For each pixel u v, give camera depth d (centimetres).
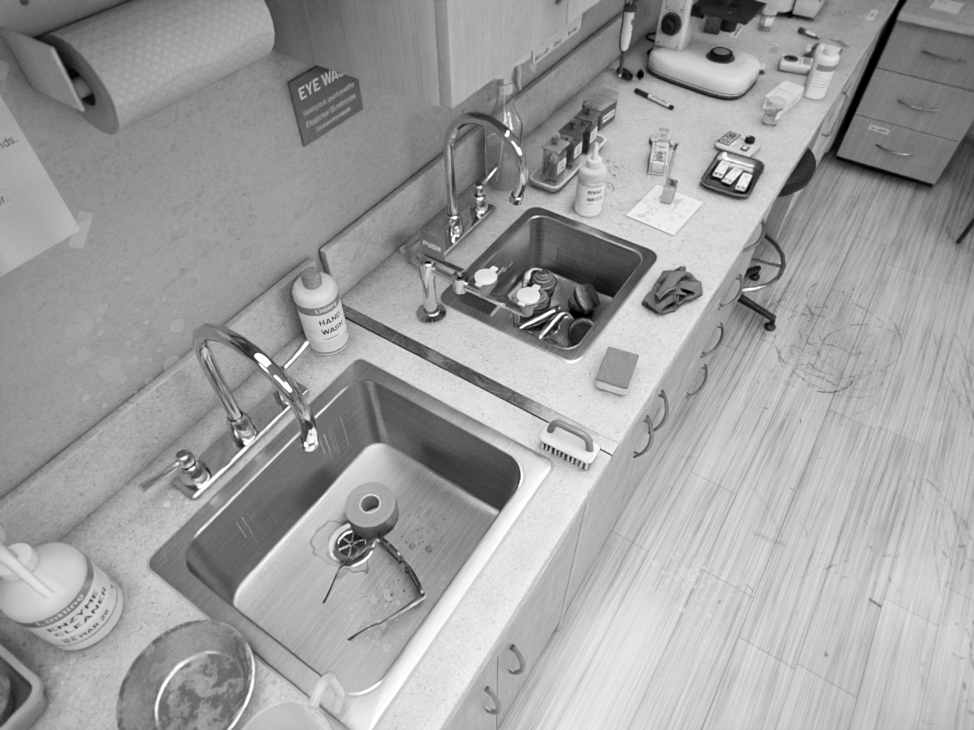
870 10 222.5
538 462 106.0
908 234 288.5
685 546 193.8
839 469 210.8
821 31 211.8
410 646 87.4
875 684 169.0
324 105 107.8
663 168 157.5
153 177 87.7
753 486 206.8
